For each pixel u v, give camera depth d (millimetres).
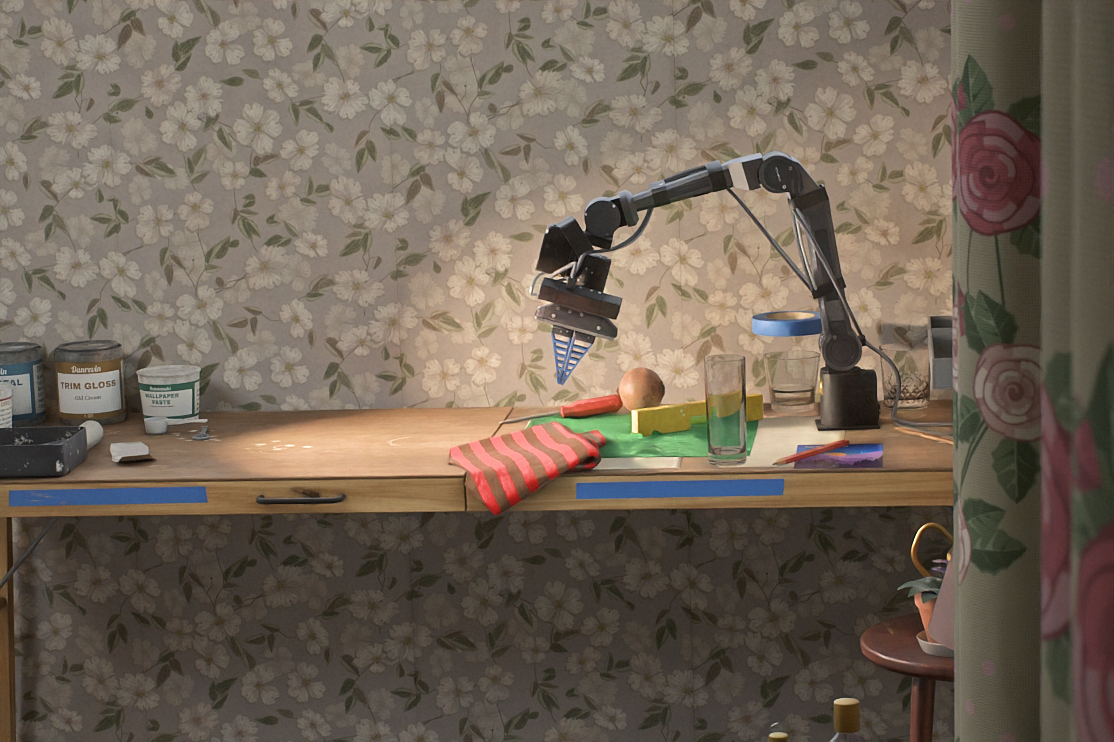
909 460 4096
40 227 4739
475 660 4776
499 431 4443
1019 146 1371
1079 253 501
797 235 4293
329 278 4698
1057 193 597
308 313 4712
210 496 4161
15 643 4863
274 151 4674
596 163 4618
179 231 4714
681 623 4726
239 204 4695
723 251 4618
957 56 1397
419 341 4698
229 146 4681
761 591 4702
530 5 4588
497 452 4210
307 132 4663
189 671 4836
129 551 4813
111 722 4866
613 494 4093
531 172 4632
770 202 4597
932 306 4594
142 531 4805
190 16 4653
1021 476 1397
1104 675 502
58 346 4643
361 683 4805
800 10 4542
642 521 4706
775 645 4714
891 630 3939
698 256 4624
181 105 4679
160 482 4167
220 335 4734
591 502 4099
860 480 4050
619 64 4588
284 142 4670
